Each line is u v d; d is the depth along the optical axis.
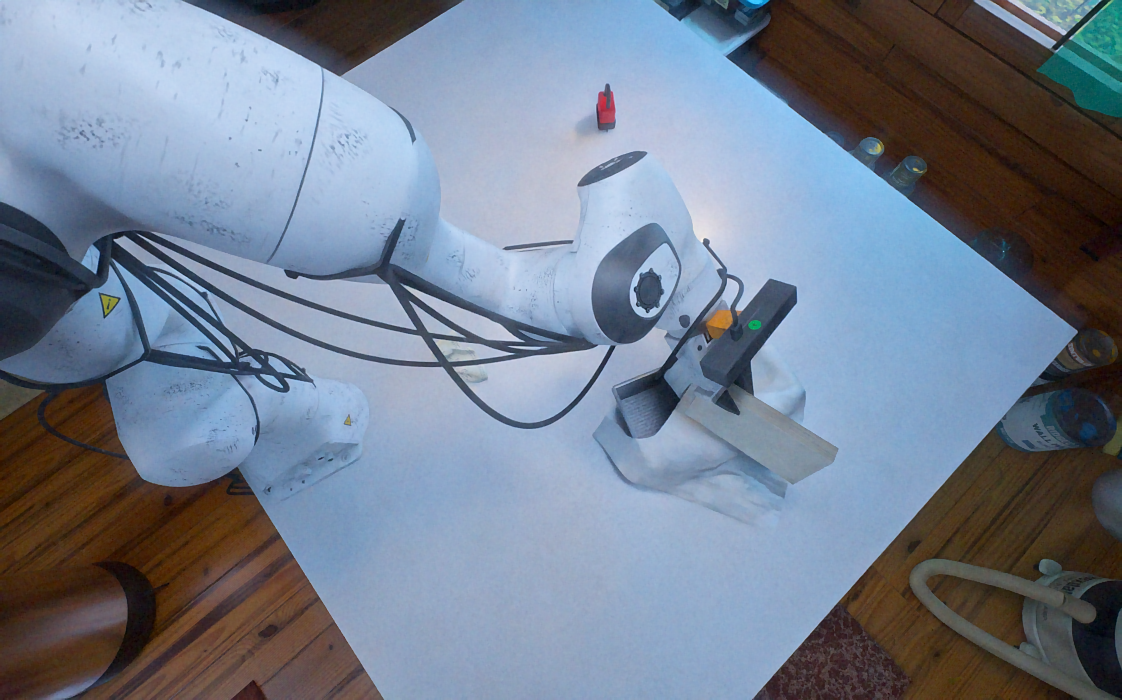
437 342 0.862
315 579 0.746
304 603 1.367
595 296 0.375
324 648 1.332
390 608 0.732
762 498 0.768
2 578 1.090
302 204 0.220
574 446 0.803
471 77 1.050
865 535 0.754
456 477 0.790
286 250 0.236
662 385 0.831
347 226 0.236
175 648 1.337
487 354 0.854
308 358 0.857
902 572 1.370
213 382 0.473
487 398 0.830
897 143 1.548
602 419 0.816
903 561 1.379
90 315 0.340
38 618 1.062
